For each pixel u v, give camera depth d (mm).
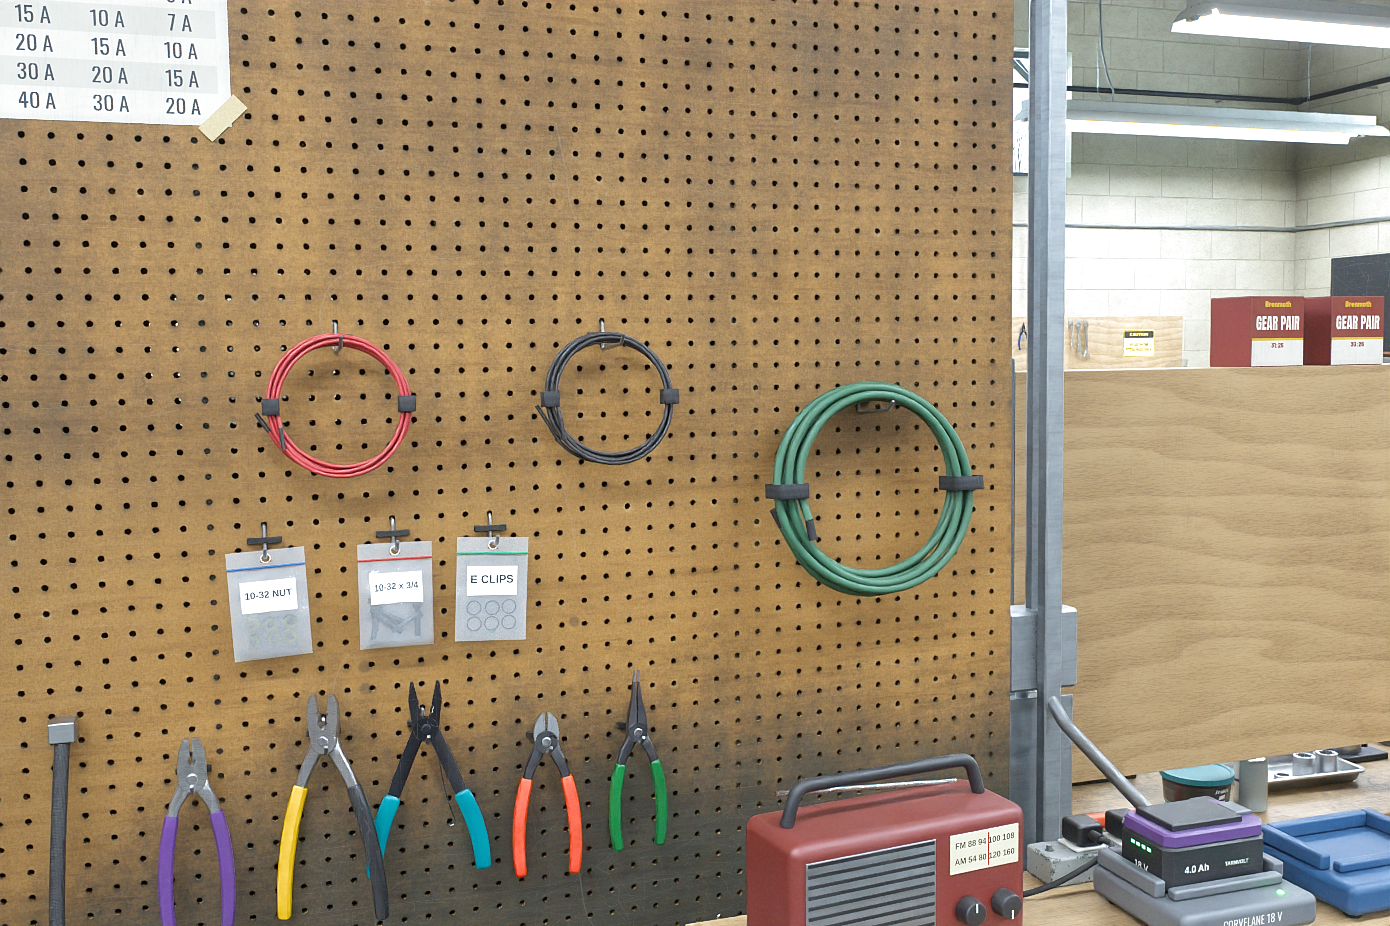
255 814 1359
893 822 1144
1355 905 1238
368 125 1346
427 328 1379
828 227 1514
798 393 1516
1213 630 2060
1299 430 2085
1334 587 2129
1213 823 1244
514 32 1386
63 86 1255
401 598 1369
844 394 1481
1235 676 2080
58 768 1268
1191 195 8861
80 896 1311
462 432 1398
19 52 1242
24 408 1265
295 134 1325
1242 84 8928
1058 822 1647
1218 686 2070
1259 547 2077
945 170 1555
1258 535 2074
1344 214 8731
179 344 1304
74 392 1278
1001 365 1597
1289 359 2088
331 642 1371
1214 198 8921
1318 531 2111
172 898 1314
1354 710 2160
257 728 1354
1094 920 1256
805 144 1498
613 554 1460
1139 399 1987
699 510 1488
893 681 1581
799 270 1506
